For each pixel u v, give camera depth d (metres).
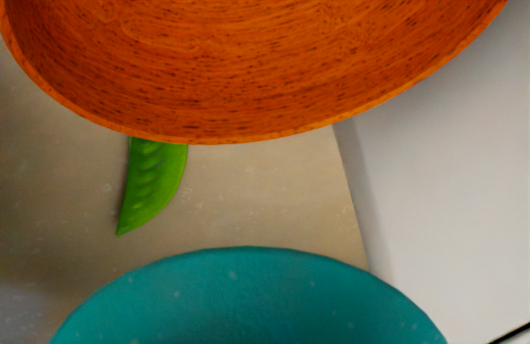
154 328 0.063
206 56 0.250
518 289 0.219
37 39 0.209
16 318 0.428
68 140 0.321
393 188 0.255
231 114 0.248
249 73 0.252
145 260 0.407
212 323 0.062
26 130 0.311
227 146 0.346
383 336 0.064
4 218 0.354
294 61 0.253
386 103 0.265
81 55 0.226
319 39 0.253
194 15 0.248
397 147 0.258
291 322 0.062
